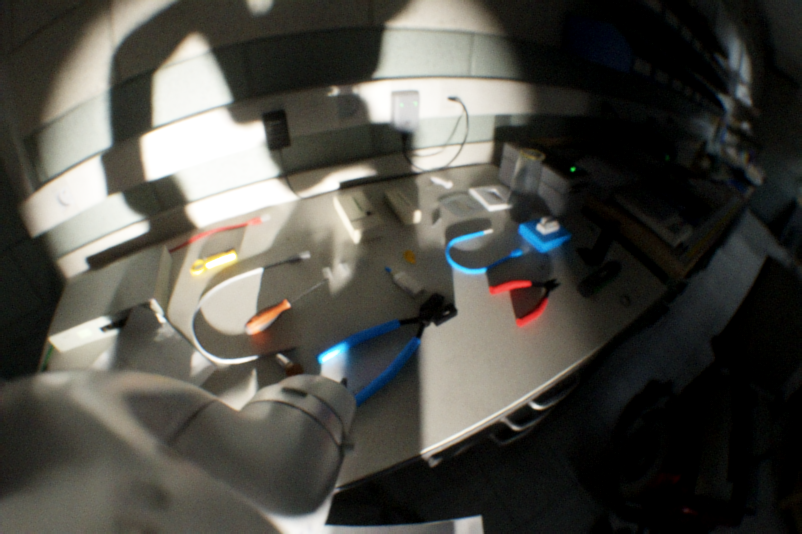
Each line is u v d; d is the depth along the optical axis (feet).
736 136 6.895
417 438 1.039
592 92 2.513
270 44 1.484
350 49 1.712
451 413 1.109
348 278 1.629
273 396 0.570
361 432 1.055
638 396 3.846
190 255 1.771
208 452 0.353
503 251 1.798
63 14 0.577
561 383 2.067
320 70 1.737
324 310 1.473
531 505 2.938
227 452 0.367
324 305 1.495
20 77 0.600
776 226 8.331
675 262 1.763
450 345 1.335
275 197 2.146
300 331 1.381
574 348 1.298
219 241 1.870
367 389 1.140
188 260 1.736
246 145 1.704
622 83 2.789
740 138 7.515
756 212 9.661
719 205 2.697
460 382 1.205
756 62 3.913
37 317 1.592
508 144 2.209
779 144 6.537
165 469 0.172
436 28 1.805
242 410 0.519
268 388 0.616
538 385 1.176
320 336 1.365
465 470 3.366
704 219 2.280
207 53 1.346
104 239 1.638
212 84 1.488
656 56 1.899
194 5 1.089
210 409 0.428
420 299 1.528
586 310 1.462
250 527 0.177
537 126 2.785
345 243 1.839
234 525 0.165
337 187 2.319
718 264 6.293
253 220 1.982
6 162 0.790
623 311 1.447
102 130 1.259
